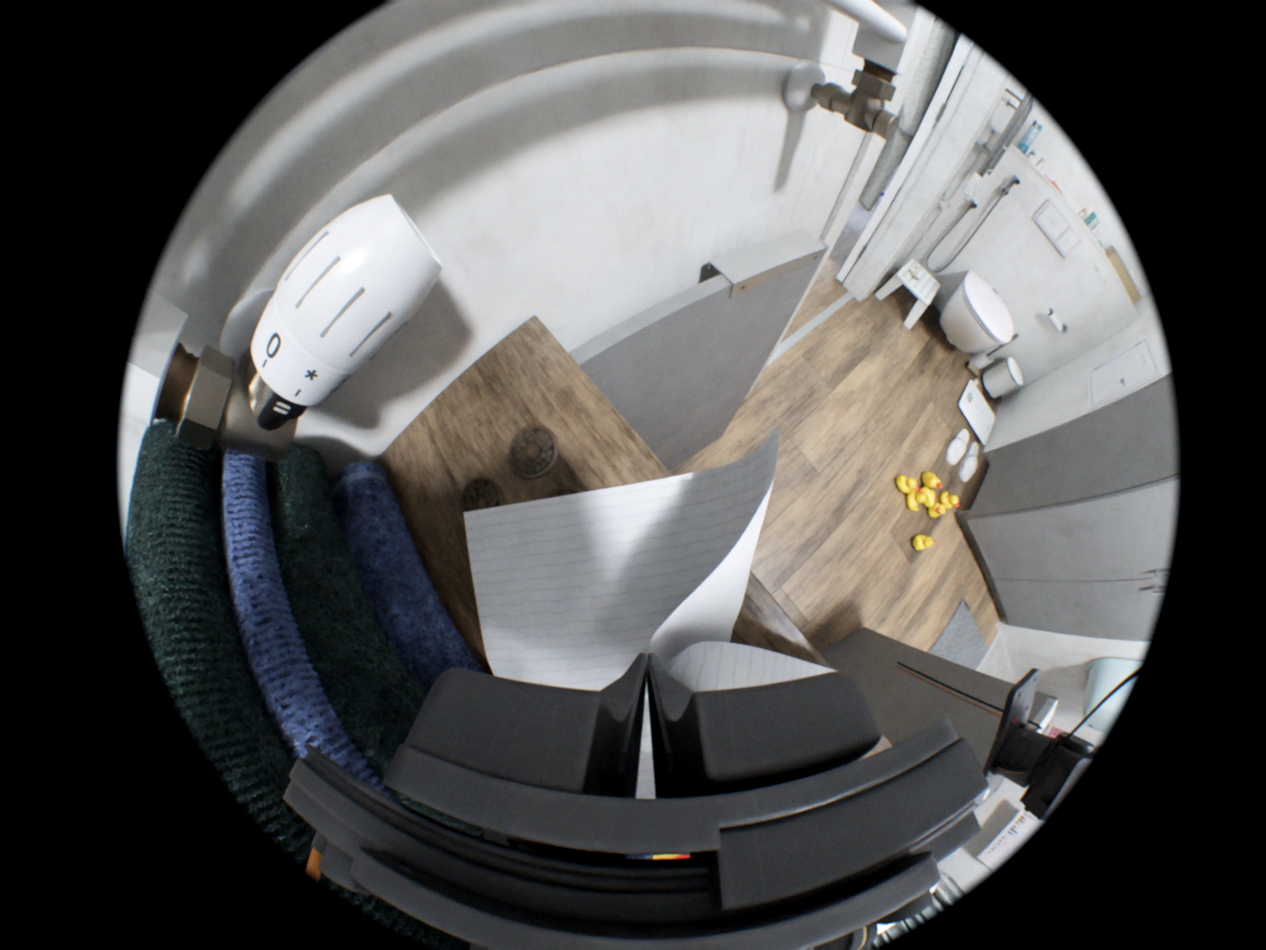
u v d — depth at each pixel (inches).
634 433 7.39
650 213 7.69
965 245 30.96
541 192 5.17
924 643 34.97
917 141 16.22
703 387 20.23
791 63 3.44
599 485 7.16
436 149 2.83
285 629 2.12
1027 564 23.69
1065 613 15.24
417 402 7.68
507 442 7.49
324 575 3.45
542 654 6.06
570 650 6.12
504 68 2.03
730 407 30.33
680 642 5.28
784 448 43.39
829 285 49.83
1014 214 16.71
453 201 4.03
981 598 35.13
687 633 5.17
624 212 7.14
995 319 28.58
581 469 7.26
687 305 10.74
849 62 3.14
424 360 6.81
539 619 6.40
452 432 7.65
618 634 6.29
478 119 2.78
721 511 6.73
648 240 8.73
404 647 4.60
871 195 32.17
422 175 3.10
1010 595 28.47
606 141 4.74
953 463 40.61
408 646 4.66
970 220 26.68
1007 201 16.24
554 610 6.47
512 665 5.94
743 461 6.65
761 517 5.07
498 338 8.26
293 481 3.69
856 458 42.52
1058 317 19.60
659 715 2.23
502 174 4.20
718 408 27.78
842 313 48.28
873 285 44.28
